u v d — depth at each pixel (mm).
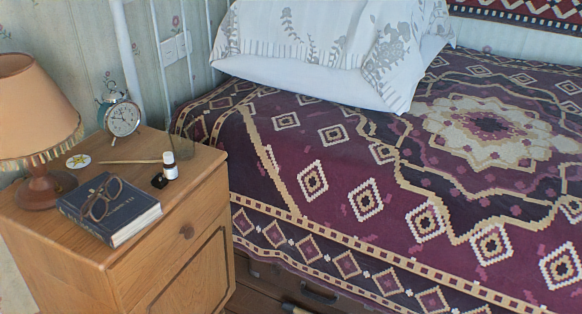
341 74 1269
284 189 1215
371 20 1174
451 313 1111
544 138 1212
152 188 1008
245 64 1386
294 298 1575
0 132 790
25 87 795
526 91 1459
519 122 1273
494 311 1045
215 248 1219
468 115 1296
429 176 1107
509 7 1768
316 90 1320
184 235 1009
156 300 1010
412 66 1166
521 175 1098
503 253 999
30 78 805
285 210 1233
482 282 1048
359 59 1226
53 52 1105
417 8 1331
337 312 1531
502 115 1311
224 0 1704
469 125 1259
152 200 917
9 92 779
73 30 1139
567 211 997
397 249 1120
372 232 1134
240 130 1256
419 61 1172
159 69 1477
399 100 1183
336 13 1234
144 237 913
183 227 1027
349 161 1140
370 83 1217
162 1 1402
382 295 1205
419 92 1440
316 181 1165
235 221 1339
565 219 982
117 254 854
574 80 1528
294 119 1287
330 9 1241
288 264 1334
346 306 1506
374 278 1183
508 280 1021
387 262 1136
